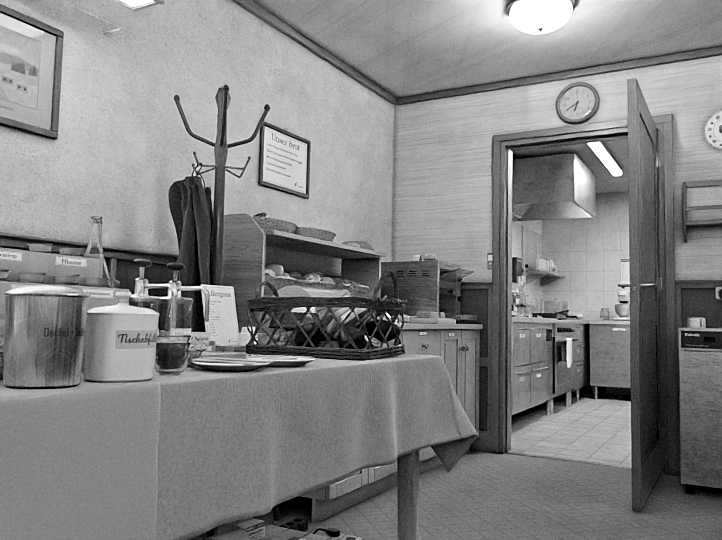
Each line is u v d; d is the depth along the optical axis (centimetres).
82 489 94.6
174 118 299.8
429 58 416.8
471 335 428.5
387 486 336.4
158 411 107.4
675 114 400.2
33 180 238.8
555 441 483.2
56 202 246.7
